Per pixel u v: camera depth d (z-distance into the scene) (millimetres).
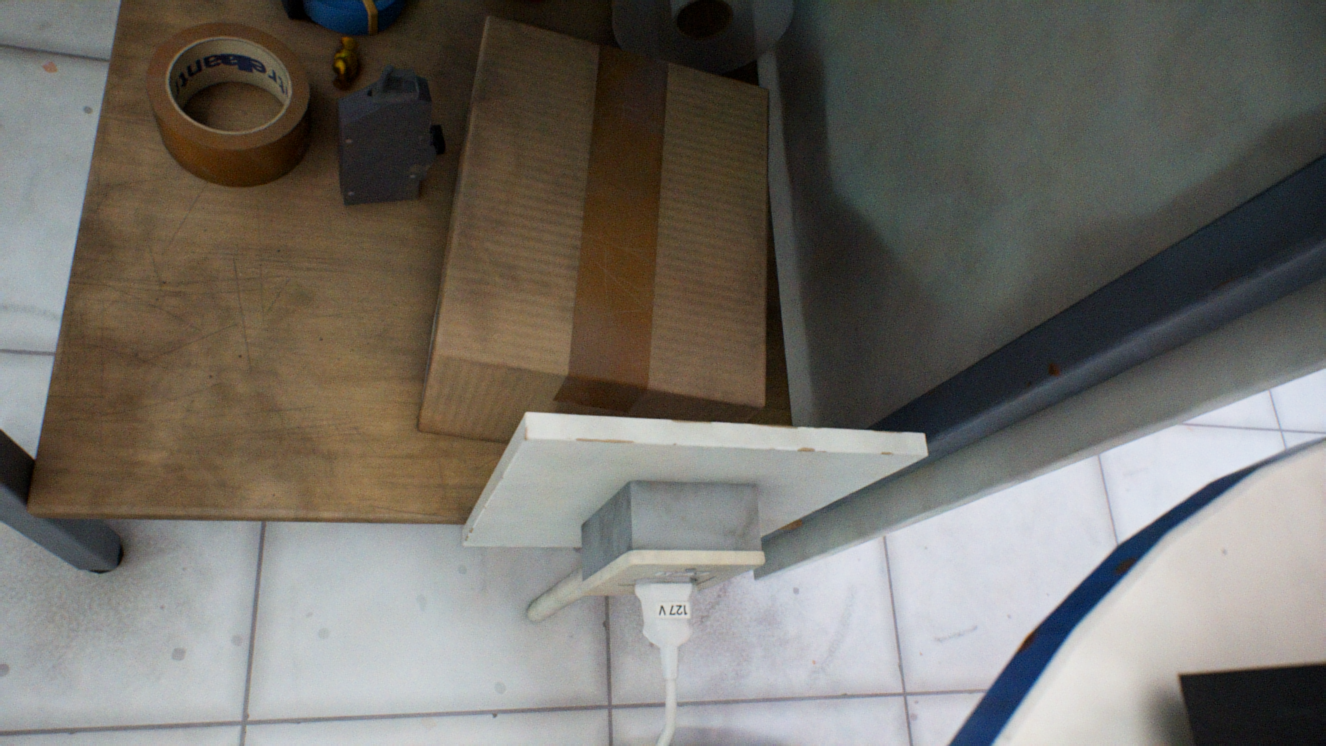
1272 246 332
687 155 612
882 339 666
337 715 807
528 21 795
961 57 594
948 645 1010
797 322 801
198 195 656
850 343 710
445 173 722
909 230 640
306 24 729
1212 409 412
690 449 426
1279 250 329
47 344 835
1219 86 409
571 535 603
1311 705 164
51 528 624
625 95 612
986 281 556
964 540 1061
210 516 592
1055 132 507
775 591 970
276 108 697
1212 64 413
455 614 865
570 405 581
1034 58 527
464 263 537
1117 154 463
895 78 670
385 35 747
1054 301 500
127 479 582
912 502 617
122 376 601
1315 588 230
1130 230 452
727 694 918
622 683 890
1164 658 209
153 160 655
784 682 940
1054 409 495
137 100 666
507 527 570
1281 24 382
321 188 686
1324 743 161
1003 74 552
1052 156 508
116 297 616
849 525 695
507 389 561
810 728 932
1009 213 540
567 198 573
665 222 589
